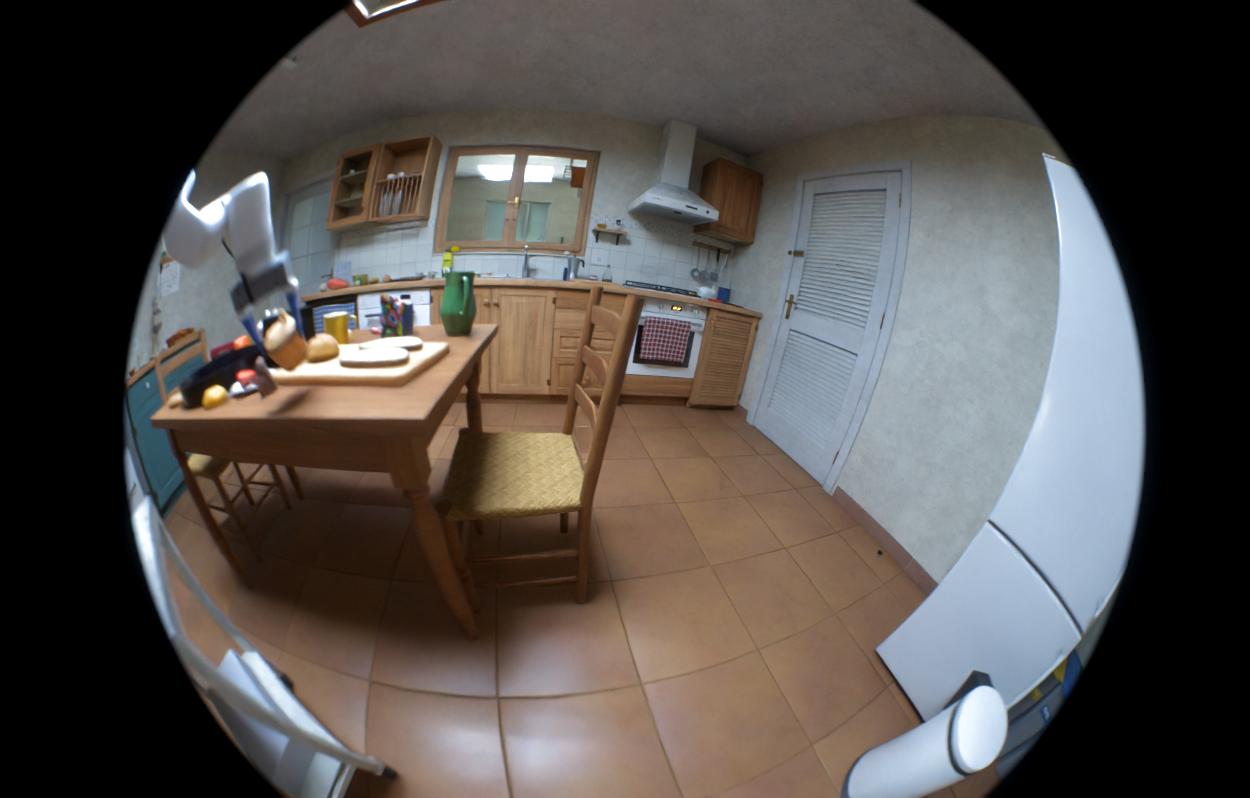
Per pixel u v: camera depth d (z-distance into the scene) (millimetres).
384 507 1087
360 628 595
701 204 1980
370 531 949
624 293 2012
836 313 1660
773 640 846
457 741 423
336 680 399
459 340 750
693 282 2695
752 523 1415
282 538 698
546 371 2146
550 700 611
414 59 552
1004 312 607
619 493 1505
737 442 2196
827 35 362
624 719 592
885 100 630
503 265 2221
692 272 2633
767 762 452
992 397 733
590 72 1128
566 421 1001
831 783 329
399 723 395
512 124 1632
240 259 125
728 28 561
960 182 581
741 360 2519
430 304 1704
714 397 2612
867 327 1423
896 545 1197
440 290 1685
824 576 1116
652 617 919
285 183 948
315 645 449
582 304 1999
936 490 1019
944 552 915
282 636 386
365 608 664
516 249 2235
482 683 605
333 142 1022
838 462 1654
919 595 952
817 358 1832
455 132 1515
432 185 1677
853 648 775
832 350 1722
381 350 487
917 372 1137
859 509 1474
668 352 2286
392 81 675
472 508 646
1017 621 241
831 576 1115
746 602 998
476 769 367
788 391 2124
